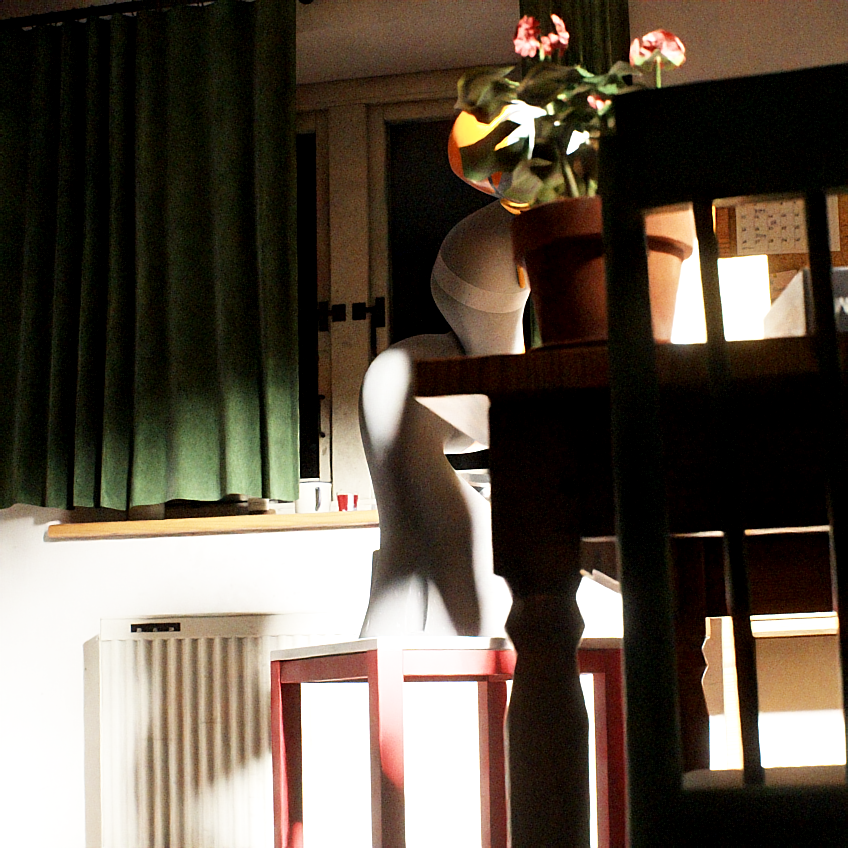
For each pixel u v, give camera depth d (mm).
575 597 1318
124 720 3828
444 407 1333
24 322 4050
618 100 1137
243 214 4000
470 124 2364
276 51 4026
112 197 4033
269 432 3863
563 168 1433
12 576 4055
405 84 4357
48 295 4079
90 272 4028
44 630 4019
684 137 1118
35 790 3970
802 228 3755
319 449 4299
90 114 4080
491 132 1447
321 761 3718
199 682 3803
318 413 4269
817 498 1274
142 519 4124
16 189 4127
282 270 3958
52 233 4101
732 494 1107
